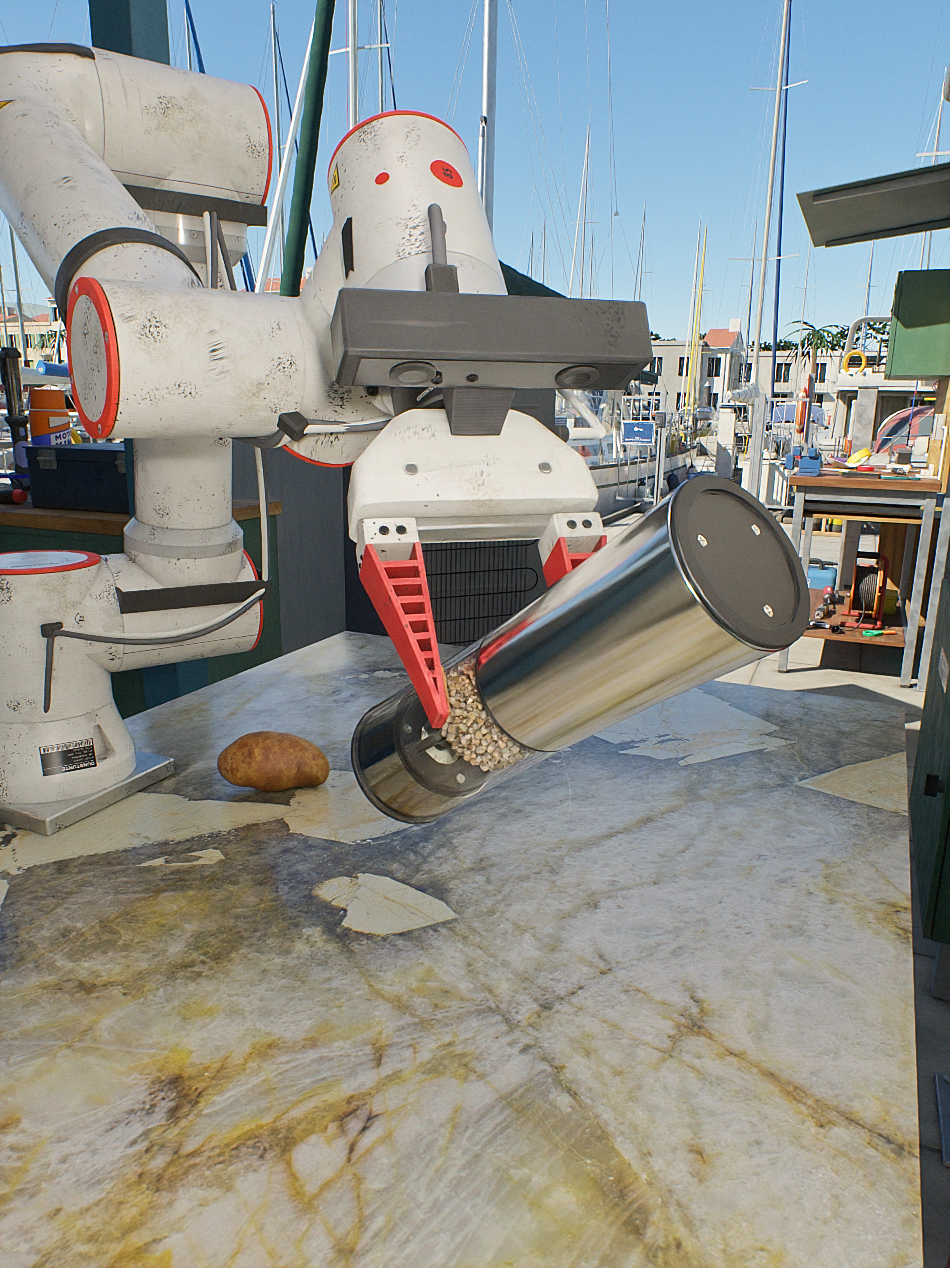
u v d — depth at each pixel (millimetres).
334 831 811
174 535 855
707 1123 487
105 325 428
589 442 11515
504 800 880
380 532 363
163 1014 566
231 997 583
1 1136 471
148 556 858
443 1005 579
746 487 10902
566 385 369
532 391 2684
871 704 1188
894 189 3585
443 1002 582
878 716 1142
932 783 1790
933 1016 1814
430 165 438
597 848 788
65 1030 550
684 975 614
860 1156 467
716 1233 422
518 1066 527
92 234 495
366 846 785
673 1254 412
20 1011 566
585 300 353
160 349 442
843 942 655
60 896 698
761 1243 418
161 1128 478
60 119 615
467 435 392
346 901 698
